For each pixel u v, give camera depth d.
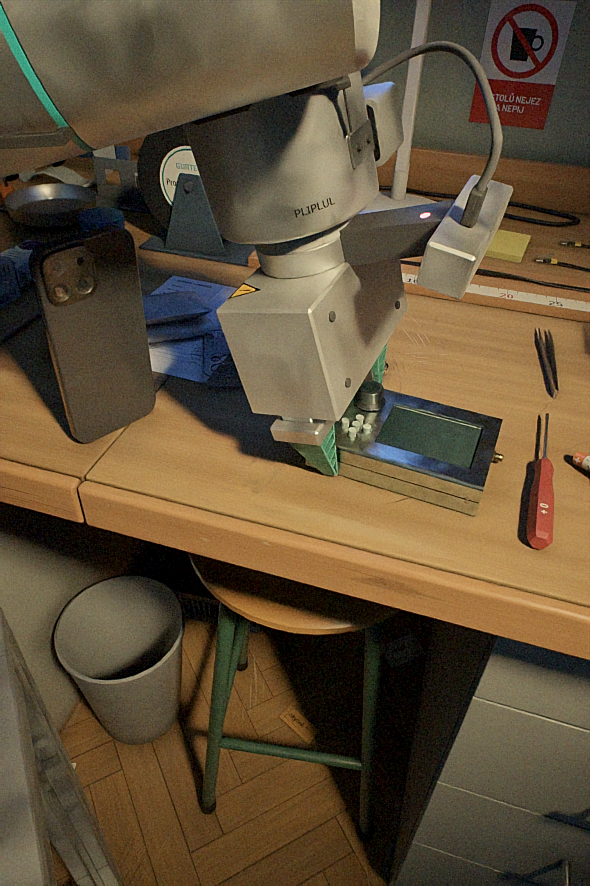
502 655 0.520
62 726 1.169
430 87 0.894
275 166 0.310
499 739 0.599
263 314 0.348
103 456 0.461
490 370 0.571
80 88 0.209
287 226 0.329
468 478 0.416
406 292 0.685
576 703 0.530
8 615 0.931
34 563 0.966
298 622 0.665
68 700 1.170
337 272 0.360
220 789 1.094
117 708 1.026
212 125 0.306
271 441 0.482
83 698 1.213
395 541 0.408
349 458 0.439
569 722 0.549
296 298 0.348
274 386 0.382
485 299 0.664
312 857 1.020
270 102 0.293
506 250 0.767
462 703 0.616
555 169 0.879
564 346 0.609
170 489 0.437
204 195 0.694
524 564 0.397
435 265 0.309
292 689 1.242
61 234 0.778
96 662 1.160
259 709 1.208
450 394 0.539
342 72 0.233
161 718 1.113
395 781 1.115
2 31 0.192
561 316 0.651
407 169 0.825
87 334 0.424
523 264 0.758
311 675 1.267
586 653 0.385
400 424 0.462
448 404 0.528
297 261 0.360
